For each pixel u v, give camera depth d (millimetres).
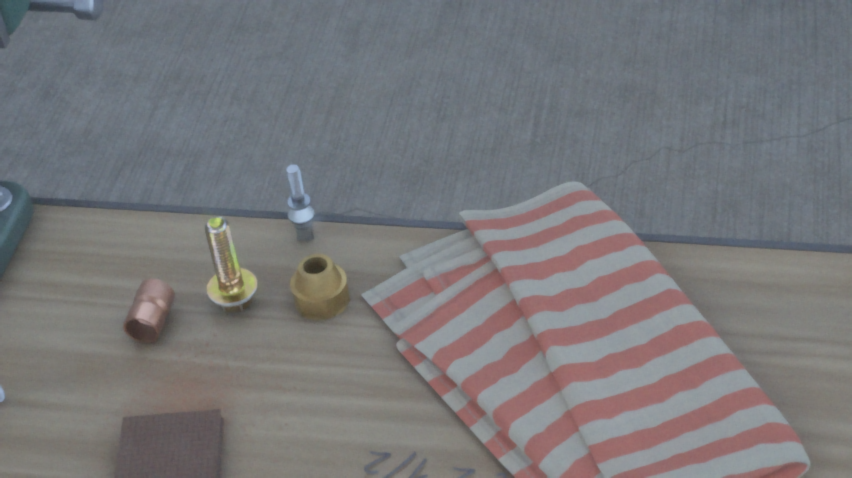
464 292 607
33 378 602
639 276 597
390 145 1832
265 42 2003
